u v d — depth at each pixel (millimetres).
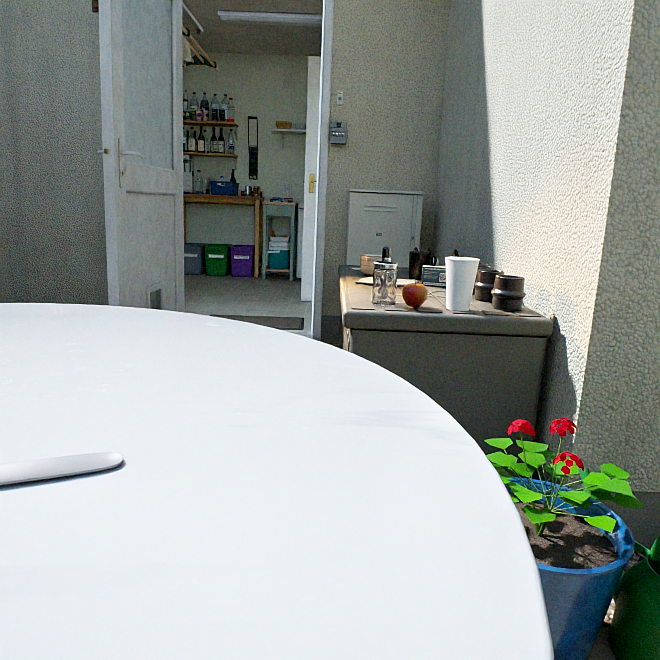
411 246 3037
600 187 1220
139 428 233
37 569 141
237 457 211
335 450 221
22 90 3083
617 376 1265
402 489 192
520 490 951
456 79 2760
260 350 367
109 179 2361
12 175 3184
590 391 1273
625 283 1219
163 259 2995
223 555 151
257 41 5543
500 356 1411
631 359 1256
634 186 1173
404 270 2355
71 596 132
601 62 1230
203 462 205
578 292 1312
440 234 3025
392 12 2993
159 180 2838
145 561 147
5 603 128
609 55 1194
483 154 2206
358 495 186
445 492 191
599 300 1227
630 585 989
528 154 1689
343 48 3033
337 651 119
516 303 1457
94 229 3251
